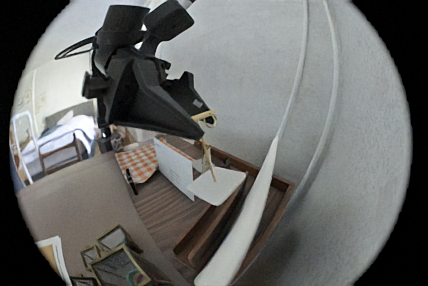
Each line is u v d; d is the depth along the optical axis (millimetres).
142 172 348
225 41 446
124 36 85
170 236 182
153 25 75
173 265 129
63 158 881
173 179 306
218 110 615
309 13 148
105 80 69
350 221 54
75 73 1531
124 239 138
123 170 344
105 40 73
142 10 68
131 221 192
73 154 1016
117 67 59
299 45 255
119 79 62
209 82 598
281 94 379
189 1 71
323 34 167
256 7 268
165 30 92
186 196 282
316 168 347
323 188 216
